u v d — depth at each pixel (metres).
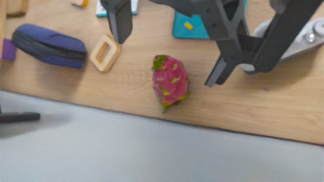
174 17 0.432
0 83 0.928
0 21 0.192
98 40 0.570
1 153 0.170
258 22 0.355
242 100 0.368
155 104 0.466
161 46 0.462
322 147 0.298
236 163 0.203
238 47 0.116
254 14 0.359
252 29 0.361
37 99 0.680
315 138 0.305
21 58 0.817
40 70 0.731
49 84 0.695
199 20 0.412
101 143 0.237
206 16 0.102
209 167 0.188
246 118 0.363
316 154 0.254
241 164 0.201
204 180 0.158
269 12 0.346
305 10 0.079
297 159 0.228
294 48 0.271
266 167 0.196
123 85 0.517
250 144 0.292
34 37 0.499
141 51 0.491
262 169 0.189
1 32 0.194
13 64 0.856
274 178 0.168
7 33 0.906
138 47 0.496
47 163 0.162
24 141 0.212
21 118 0.300
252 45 0.119
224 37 0.108
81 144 0.225
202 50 0.411
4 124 0.276
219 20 0.100
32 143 0.208
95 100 0.569
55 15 0.692
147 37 0.483
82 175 0.148
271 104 0.342
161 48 0.462
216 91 0.394
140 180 0.149
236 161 0.210
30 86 0.767
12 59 0.837
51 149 0.197
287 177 0.171
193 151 0.237
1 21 0.193
